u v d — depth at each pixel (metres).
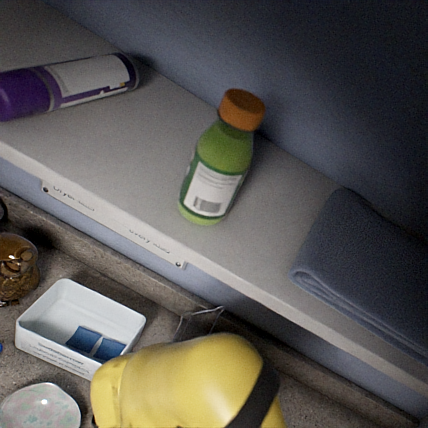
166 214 0.452
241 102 0.389
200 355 0.344
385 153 0.614
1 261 0.692
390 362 0.464
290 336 0.895
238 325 0.887
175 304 0.892
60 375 0.732
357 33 0.532
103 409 0.475
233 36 0.570
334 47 0.548
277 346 0.898
